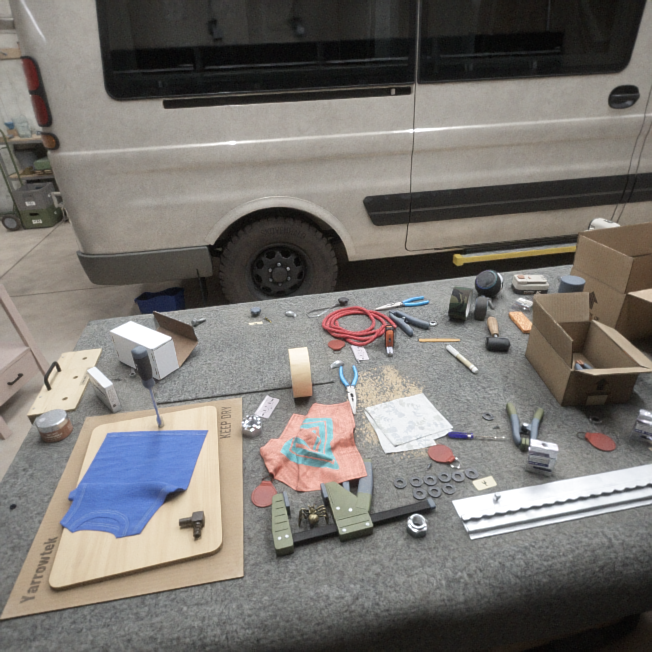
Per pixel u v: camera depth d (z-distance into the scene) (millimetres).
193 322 1560
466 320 1532
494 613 786
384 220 2808
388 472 988
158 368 1282
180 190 2544
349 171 2640
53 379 1321
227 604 761
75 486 984
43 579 806
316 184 2646
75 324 3280
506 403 1165
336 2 3785
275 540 831
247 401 1213
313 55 3982
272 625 737
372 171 2662
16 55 5197
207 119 2390
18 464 1052
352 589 774
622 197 2992
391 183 2709
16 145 5654
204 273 2844
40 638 727
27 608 764
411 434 1077
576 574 805
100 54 2196
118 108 2305
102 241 2620
